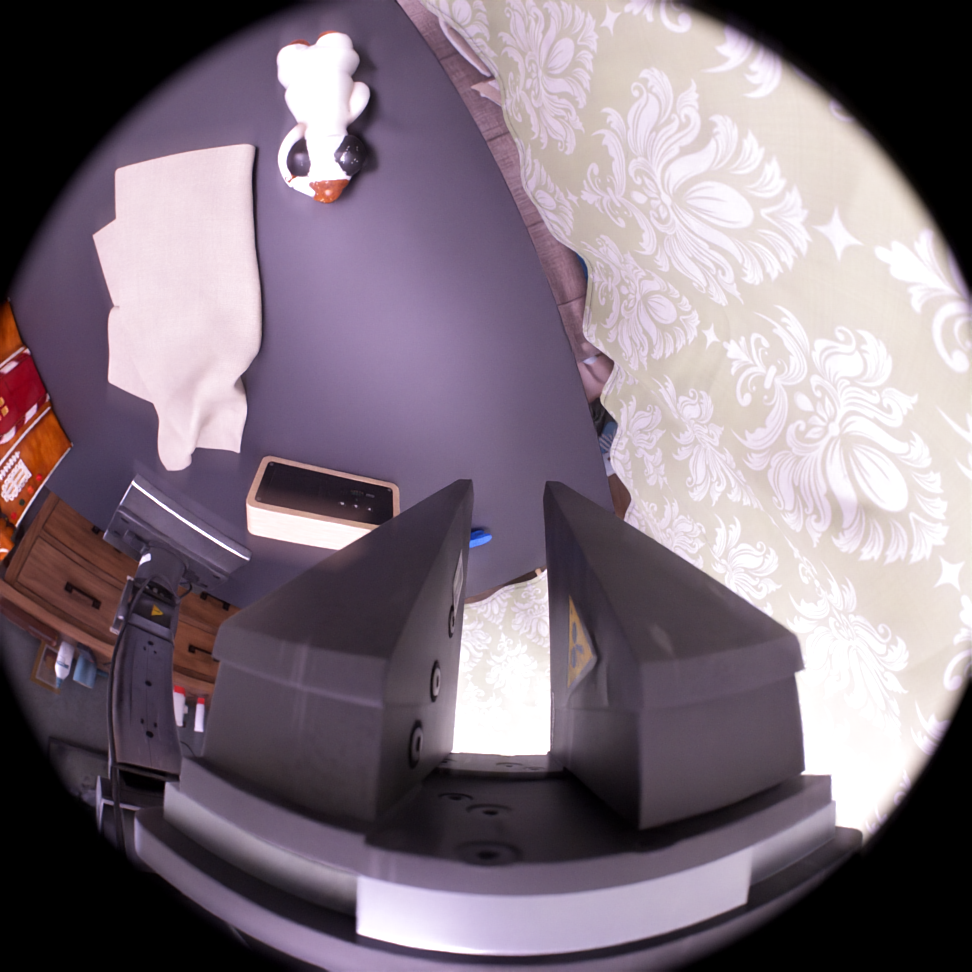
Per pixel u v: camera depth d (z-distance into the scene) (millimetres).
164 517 276
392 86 102
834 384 69
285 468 286
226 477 287
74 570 445
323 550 407
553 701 73
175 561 299
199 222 124
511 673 503
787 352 87
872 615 61
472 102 274
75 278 93
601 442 1132
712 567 236
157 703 146
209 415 221
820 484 87
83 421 174
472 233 194
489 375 284
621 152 80
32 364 101
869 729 60
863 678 72
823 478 85
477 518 427
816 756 100
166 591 276
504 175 377
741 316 100
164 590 274
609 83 55
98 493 234
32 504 474
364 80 94
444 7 53
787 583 136
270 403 248
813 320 60
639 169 78
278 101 86
